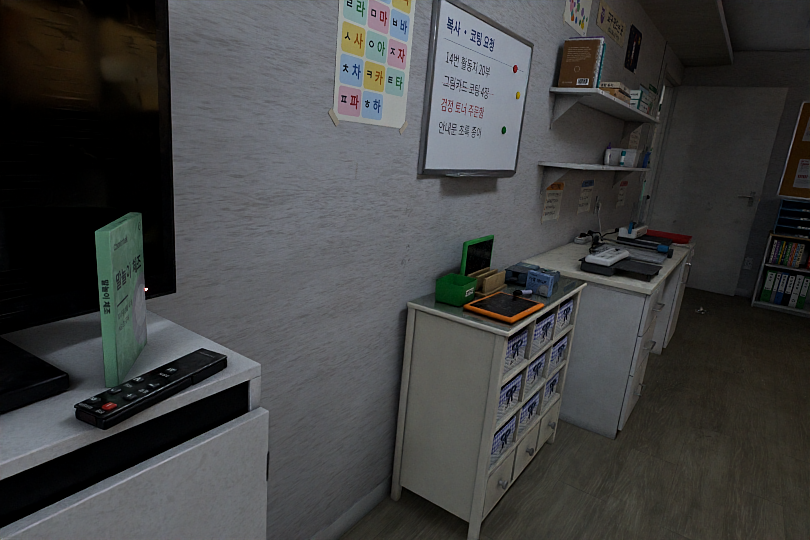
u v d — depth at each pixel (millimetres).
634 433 2381
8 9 525
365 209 1374
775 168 4882
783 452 2334
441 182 1674
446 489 1656
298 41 1067
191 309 992
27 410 534
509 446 1741
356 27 1196
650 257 2721
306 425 1363
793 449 2367
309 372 1327
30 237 585
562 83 2247
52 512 483
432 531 1667
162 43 676
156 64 674
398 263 1565
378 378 1612
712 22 3574
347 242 1341
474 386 1531
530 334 1669
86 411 514
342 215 1301
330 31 1134
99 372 626
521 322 1509
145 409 554
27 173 570
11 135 549
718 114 4946
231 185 1007
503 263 2272
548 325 1791
